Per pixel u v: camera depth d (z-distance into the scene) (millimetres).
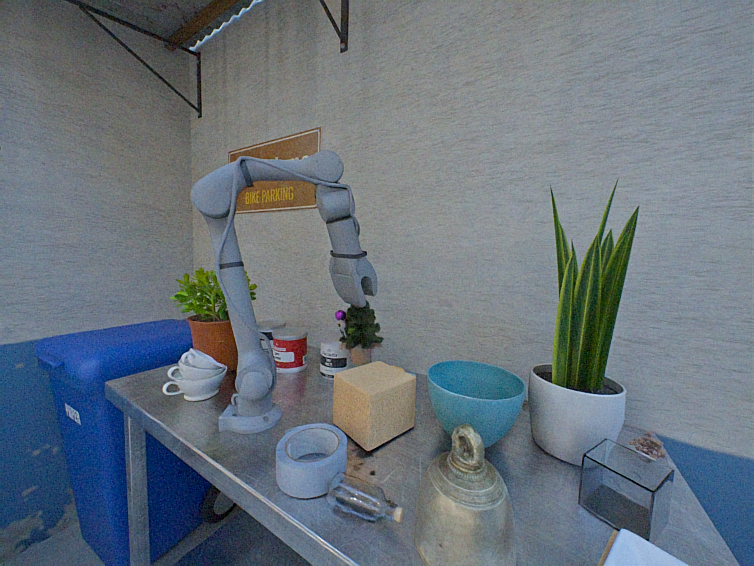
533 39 671
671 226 565
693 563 325
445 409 493
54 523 1170
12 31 996
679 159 554
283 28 1101
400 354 906
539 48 665
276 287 1206
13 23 996
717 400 545
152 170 1370
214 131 1386
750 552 533
